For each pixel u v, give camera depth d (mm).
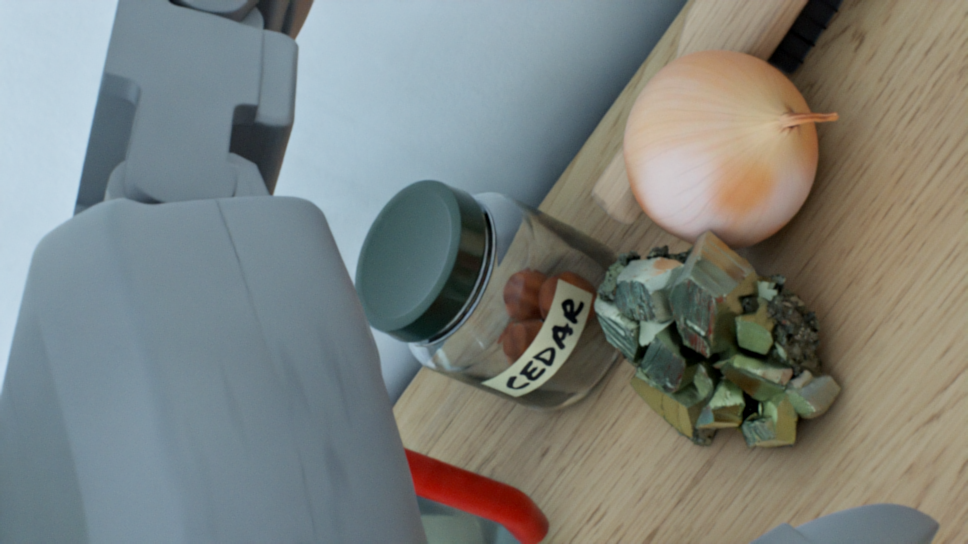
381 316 774
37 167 785
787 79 733
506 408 848
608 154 855
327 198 853
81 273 226
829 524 272
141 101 250
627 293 730
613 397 800
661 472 764
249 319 221
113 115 258
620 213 787
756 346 704
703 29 783
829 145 756
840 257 732
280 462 210
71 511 219
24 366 237
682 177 710
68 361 223
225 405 211
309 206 240
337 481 212
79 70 769
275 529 206
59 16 752
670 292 724
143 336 215
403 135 851
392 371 923
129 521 207
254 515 205
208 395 211
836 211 741
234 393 213
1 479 248
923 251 702
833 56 771
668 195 717
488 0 830
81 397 219
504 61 851
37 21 749
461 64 843
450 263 751
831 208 744
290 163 835
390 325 767
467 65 844
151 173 238
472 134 866
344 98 828
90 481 214
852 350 712
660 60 850
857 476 689
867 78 752
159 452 207
